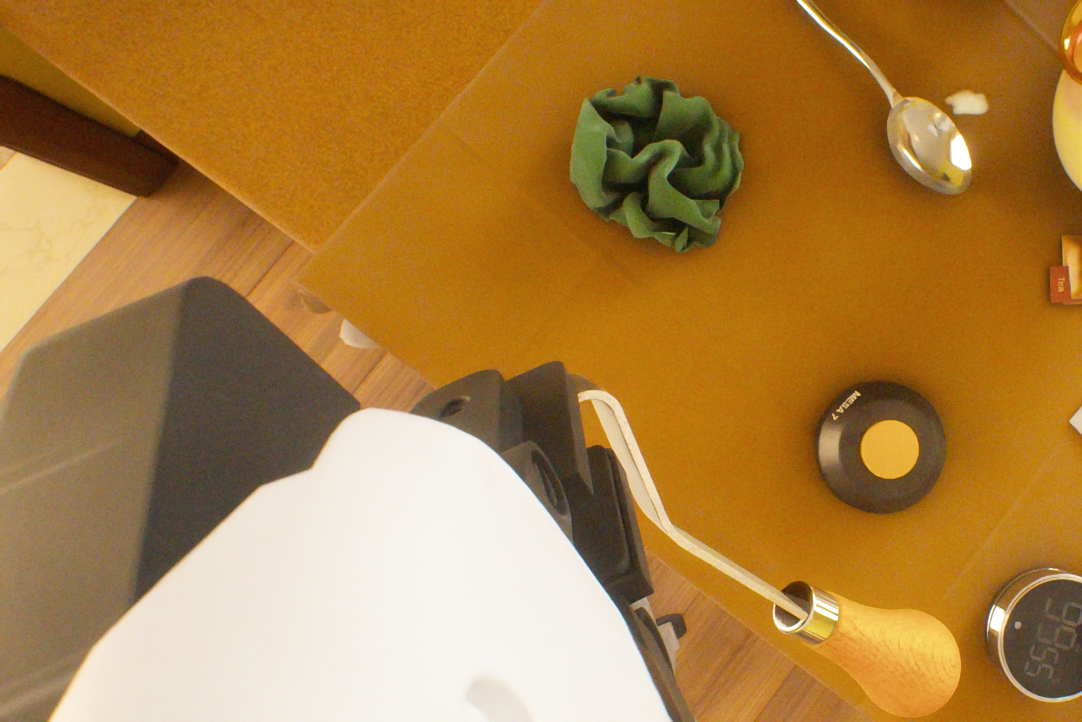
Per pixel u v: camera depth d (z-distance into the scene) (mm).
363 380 1055
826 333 392
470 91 363
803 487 391
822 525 393
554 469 104
